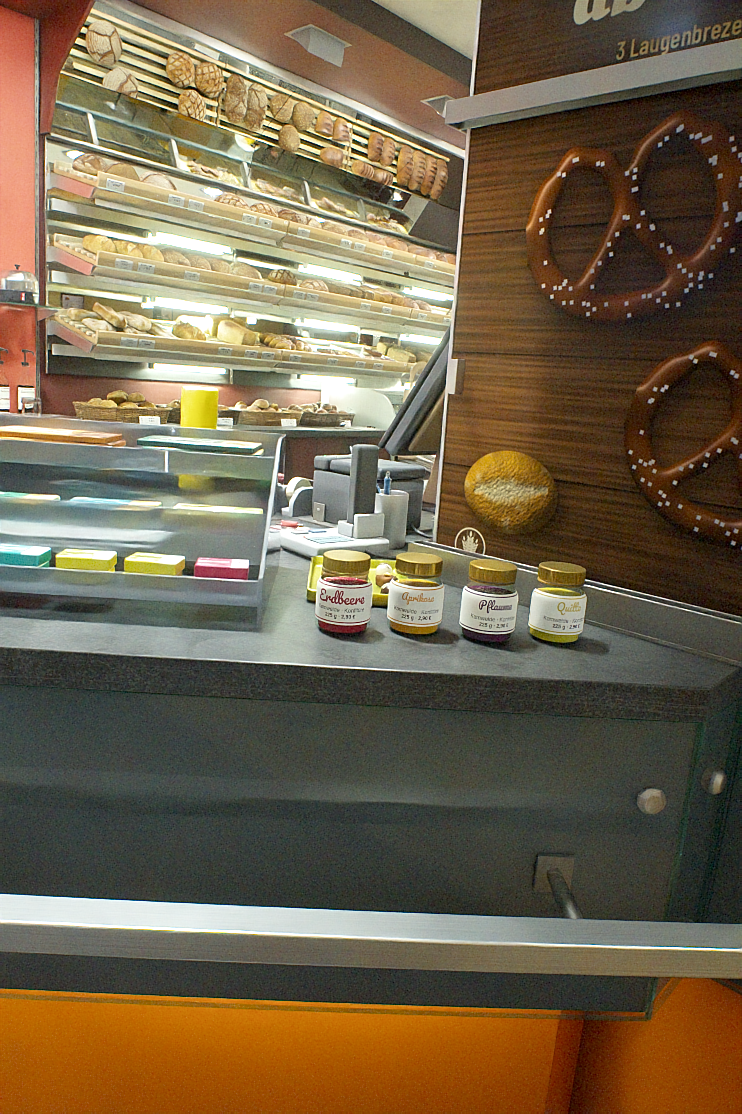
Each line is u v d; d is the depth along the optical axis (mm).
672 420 949
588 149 979
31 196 3817
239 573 920
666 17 895
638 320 963
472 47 3950
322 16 3447
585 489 1038
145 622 888
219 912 722
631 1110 1107
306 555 1251
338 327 5397
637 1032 1089
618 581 1022
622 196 957
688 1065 1041
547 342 1050
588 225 991
